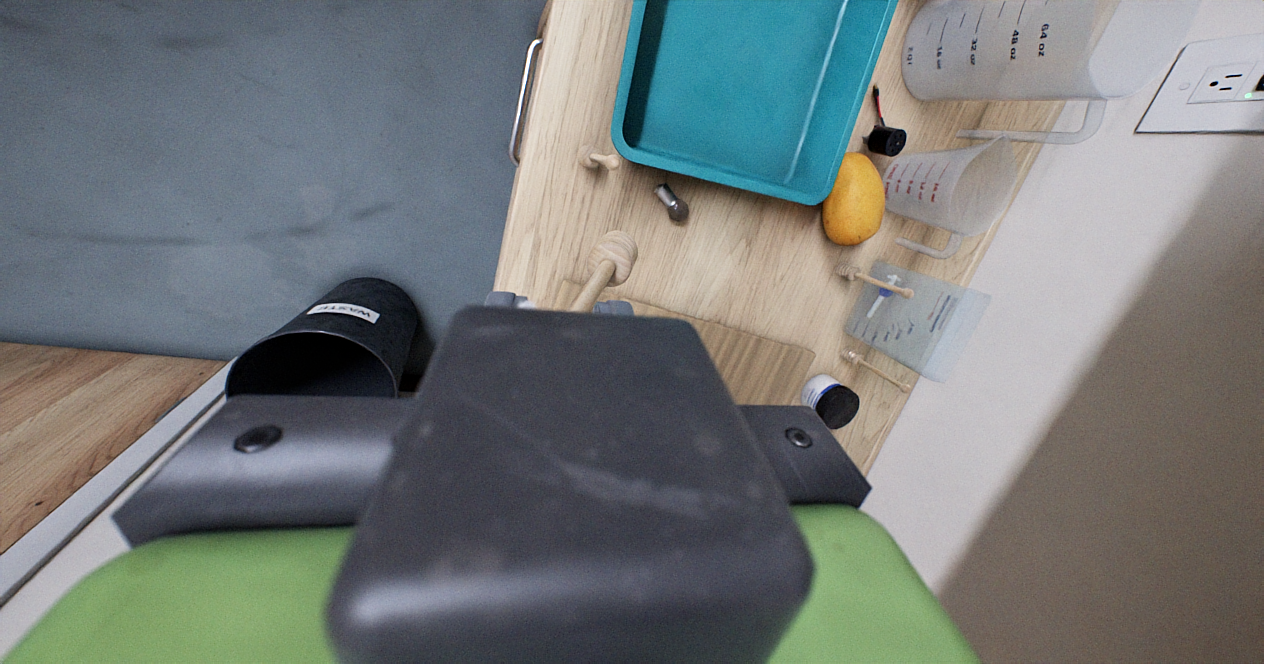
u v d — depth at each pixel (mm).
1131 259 426
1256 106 368
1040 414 472
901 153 539
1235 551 344
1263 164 362
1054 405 462
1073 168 480
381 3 996
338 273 1172
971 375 541
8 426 806
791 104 462
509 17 1084
